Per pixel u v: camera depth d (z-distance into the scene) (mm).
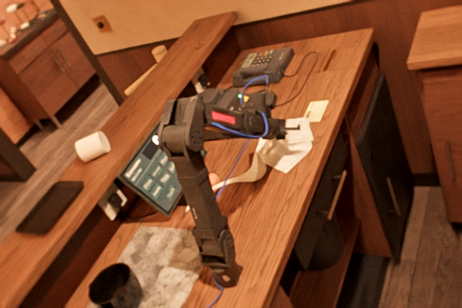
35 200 3792
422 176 2267
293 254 1228
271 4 1962
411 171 2273
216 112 1100
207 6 2097
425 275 1958
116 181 1495
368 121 1725
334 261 1775
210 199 1063
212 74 1933
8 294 1155
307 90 1652
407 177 2149
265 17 2016
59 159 4174
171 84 1689
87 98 4999
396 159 2009
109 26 2414
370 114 1749
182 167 1029
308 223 1284
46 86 4545
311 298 1715
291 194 1293
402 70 1927
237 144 1578
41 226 1322
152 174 1418
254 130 1216
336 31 1927
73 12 2458
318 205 1341
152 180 1410
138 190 1373
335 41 1833
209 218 1062
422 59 1514
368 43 1734
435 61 1494
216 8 2085
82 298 1320
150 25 2306
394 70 1942
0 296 1162
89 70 4972
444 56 1479
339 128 1490
